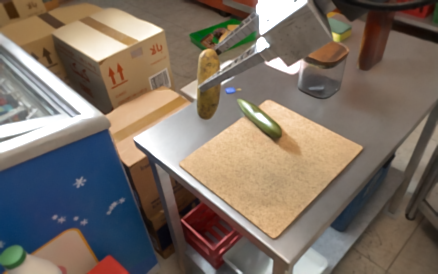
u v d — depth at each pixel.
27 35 1.380
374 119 0.817
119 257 1.084
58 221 0.848
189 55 2.542
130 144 1.086
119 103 1.299
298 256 0.589
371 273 1.307
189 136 0.808
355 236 1.155
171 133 0.819
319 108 0.857
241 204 0.656
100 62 1.171
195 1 3.245
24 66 0.979
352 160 0.726
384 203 1.243
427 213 1.336
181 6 3.180
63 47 1.317
